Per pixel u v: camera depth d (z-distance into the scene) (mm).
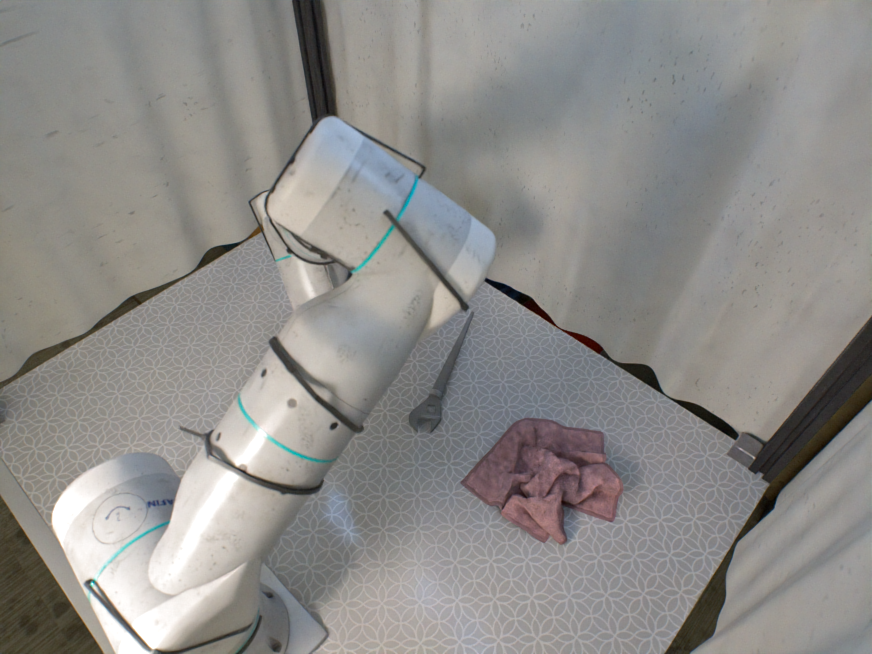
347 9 1186
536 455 1051
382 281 502
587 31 884
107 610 523
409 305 505
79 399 1165
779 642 538
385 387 521
